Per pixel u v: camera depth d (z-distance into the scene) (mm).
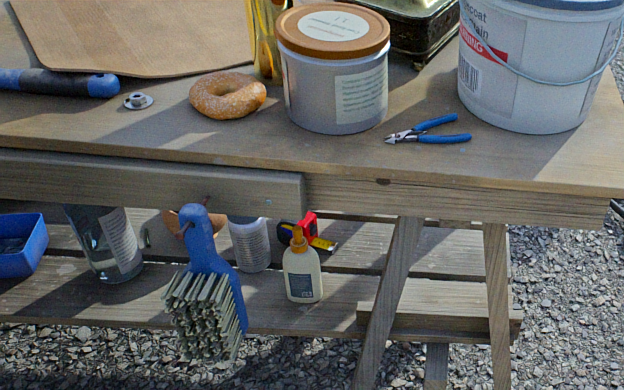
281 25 666
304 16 695
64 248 1126
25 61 735
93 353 1268
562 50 695
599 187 716
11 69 679
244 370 1293
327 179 699
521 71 715
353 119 707
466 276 1234
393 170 682
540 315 1541
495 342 1028
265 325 1062
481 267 1253
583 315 1561
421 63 852
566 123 787
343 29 684
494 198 732
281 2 712
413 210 739
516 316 1106
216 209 692
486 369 1389
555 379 1387
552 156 750
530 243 1744
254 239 1095
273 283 1137
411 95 812
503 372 1092
